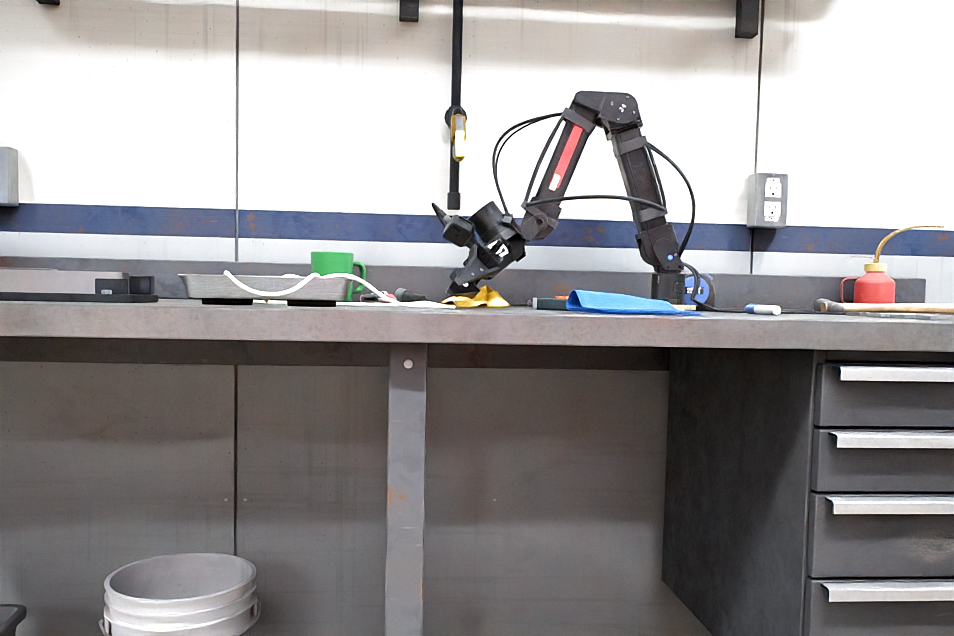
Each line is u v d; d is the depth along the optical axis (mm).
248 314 1009
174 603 1290
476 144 1740
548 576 1817
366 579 1784
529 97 1743
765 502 1255
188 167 1695
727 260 1802
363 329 1021
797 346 1069
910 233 1832
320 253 1536
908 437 1093
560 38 1740
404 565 1087
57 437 1710
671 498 1678
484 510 1795
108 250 1693
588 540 1819
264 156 1706
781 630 1197
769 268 1811
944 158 1827
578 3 1738
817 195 1809
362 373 1753
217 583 1513
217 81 1689
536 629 1823
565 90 1748
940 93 1816
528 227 1500
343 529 1773
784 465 1196
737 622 1349
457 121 1597
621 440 1810
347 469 1765
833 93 1796
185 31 1677
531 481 1799
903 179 1823
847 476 1114
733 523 1371
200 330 1005
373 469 1769
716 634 1435
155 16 1670
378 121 1721
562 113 1501
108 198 1687
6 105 1658
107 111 1675
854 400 1108
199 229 1706
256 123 1701
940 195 1832
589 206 1769
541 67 1741
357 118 1717
